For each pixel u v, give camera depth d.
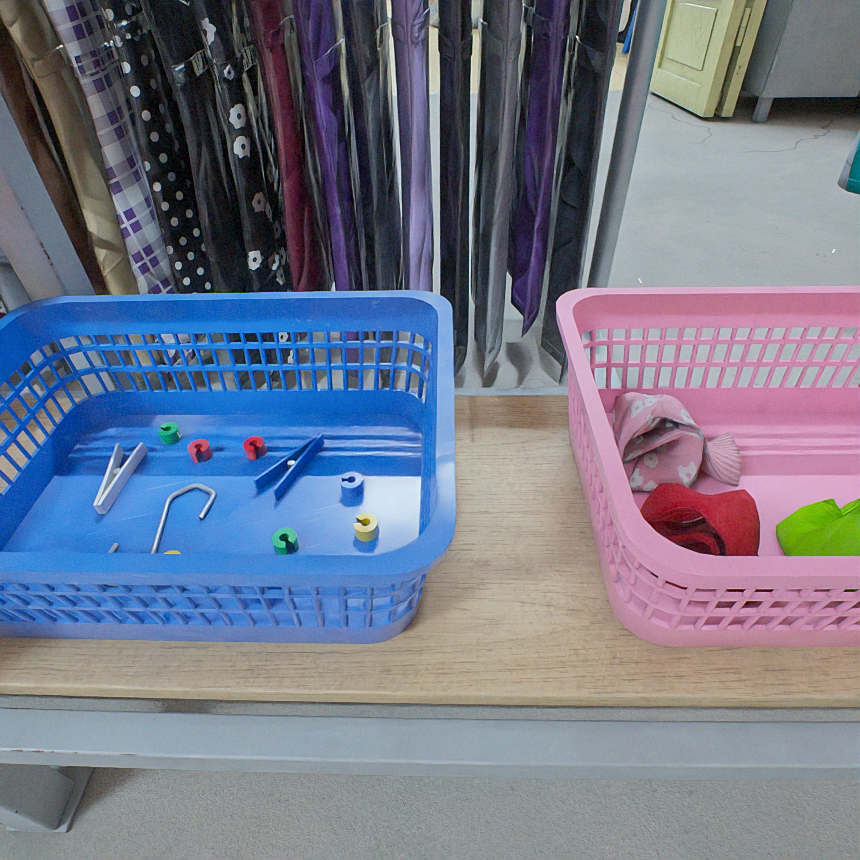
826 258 1.117
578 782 0.440
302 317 0.426
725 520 0.318
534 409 0.480
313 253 0.716
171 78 0.571
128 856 0.411
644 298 0.409
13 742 0.303
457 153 0.614
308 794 0.439
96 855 0.412
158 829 0.423
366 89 0.577
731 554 0.318
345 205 0.714
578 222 0.669
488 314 0.716
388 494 0.407
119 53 0.566
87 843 0.417
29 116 0.618
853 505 0.360
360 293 0.419
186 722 0.309
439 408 0.315
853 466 0.414
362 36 0.546
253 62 0.627
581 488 0.411
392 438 0.452
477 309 0.780
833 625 0.295
